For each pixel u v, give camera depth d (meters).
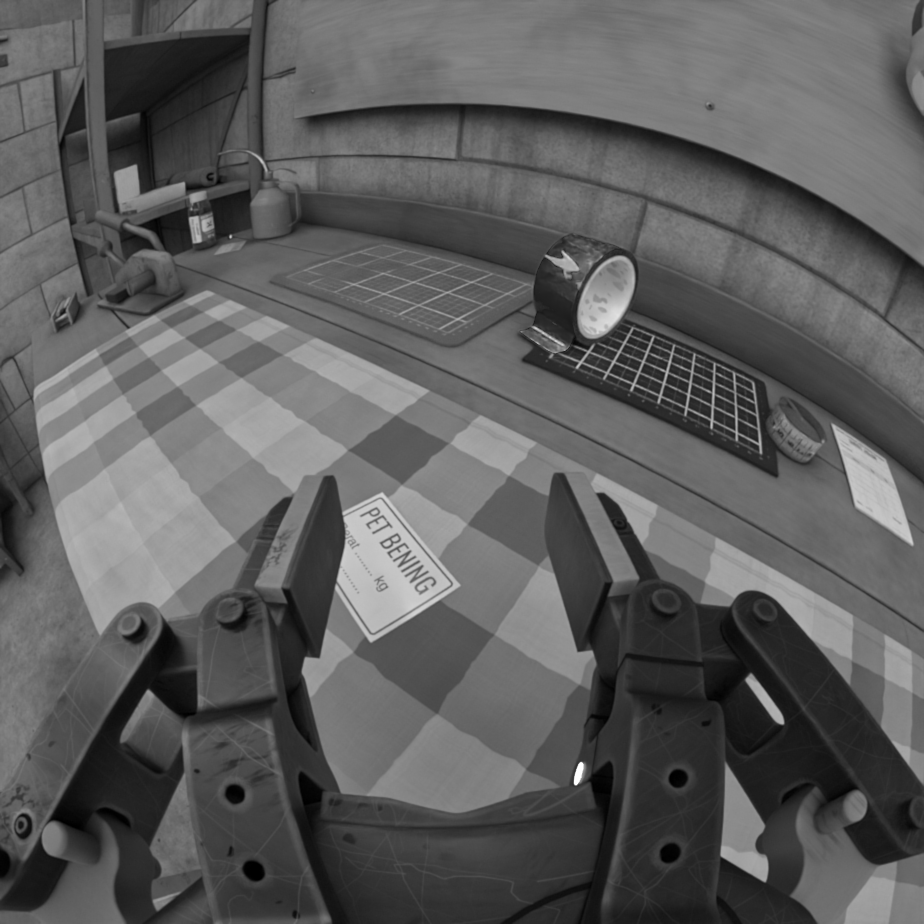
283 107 0.562
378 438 0.253
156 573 0.164
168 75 0.502
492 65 0.340
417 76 0.392
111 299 0.393
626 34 0.240
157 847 0.401
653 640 0.050
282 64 0.490
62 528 0.165
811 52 0.137
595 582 0.066
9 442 0.912
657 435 0.284
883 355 0.290
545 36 0.284
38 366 0.297
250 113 0.569
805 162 0.226
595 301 0.386
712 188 0.332
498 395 0.303
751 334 0.384
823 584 0.190
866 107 0.136
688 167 0.334
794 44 0.142
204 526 0.190
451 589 0.182
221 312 0.379
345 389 0.287
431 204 0.533
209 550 0.180
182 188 0.613
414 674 0.152
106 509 0.184
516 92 0.353
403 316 0.378
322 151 0.592
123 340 0.334
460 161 0.488
